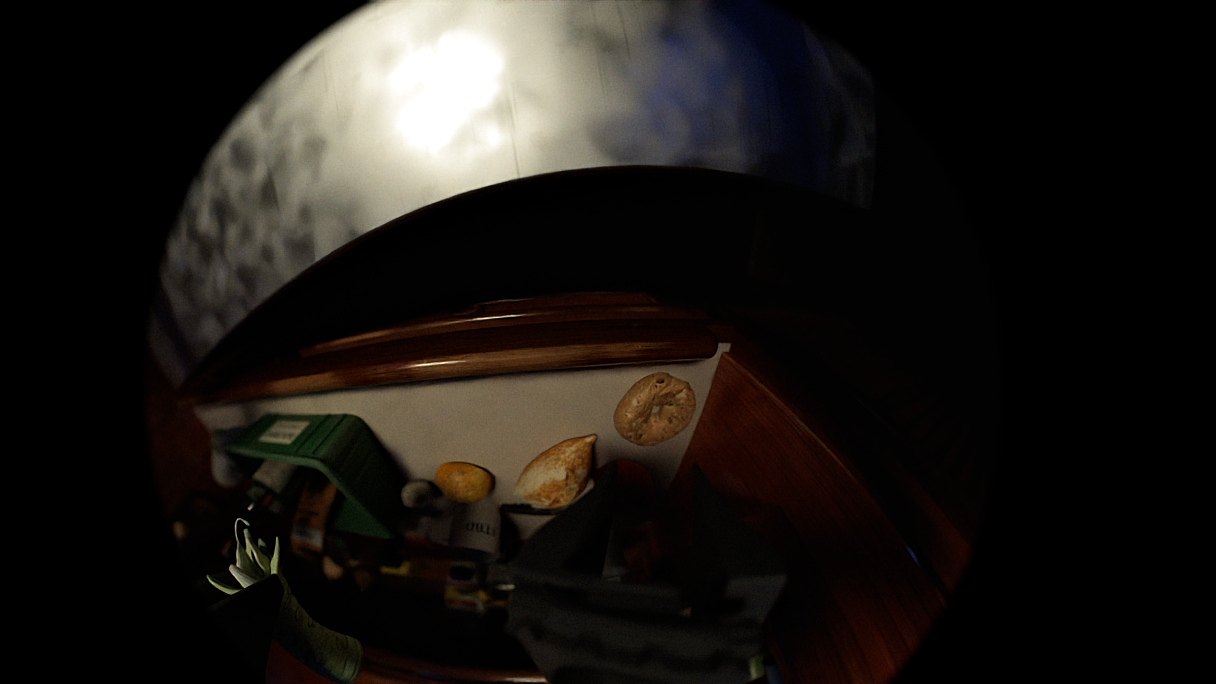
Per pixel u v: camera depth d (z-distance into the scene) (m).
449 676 0.206
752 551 0.059
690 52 0.060
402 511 0.311
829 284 1.082
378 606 0.441
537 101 0.080
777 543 0.125
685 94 0.078
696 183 0.784
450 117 0.078
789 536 0.127
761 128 0.086
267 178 0.059
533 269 0.568
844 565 0.081
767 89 0.067
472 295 0.342
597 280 0.435
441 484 0.262
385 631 0.387
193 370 0.105
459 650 0.393
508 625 0.058
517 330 0.198
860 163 0.084
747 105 0.077
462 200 0.116
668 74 0.071
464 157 0.093
